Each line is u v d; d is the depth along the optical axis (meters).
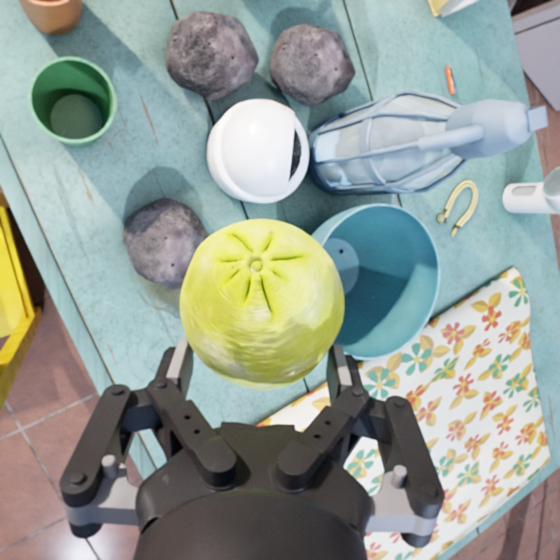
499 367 0.800
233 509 0.120
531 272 0.808
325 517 0.126
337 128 0.531
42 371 1.193
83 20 0.482
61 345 1.203
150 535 0.126
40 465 1.221
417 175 0.440
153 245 0.484
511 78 0.732
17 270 1.020
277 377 0.221
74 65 0.407
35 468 1.216
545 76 1.648
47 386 1.202
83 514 0.154
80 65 0.406
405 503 0.163
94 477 0.156
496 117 0.352
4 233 1.000
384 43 0.629
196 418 0.179
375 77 0.631
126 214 0.529
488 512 0.843
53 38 0.473
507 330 0.775
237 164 0.488
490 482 0.834
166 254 0.482
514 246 0.782
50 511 1.245
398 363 0.685
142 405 0.198
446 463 0.782
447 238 0.719
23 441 1.195
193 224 0.497
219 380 0.602
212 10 0.534
